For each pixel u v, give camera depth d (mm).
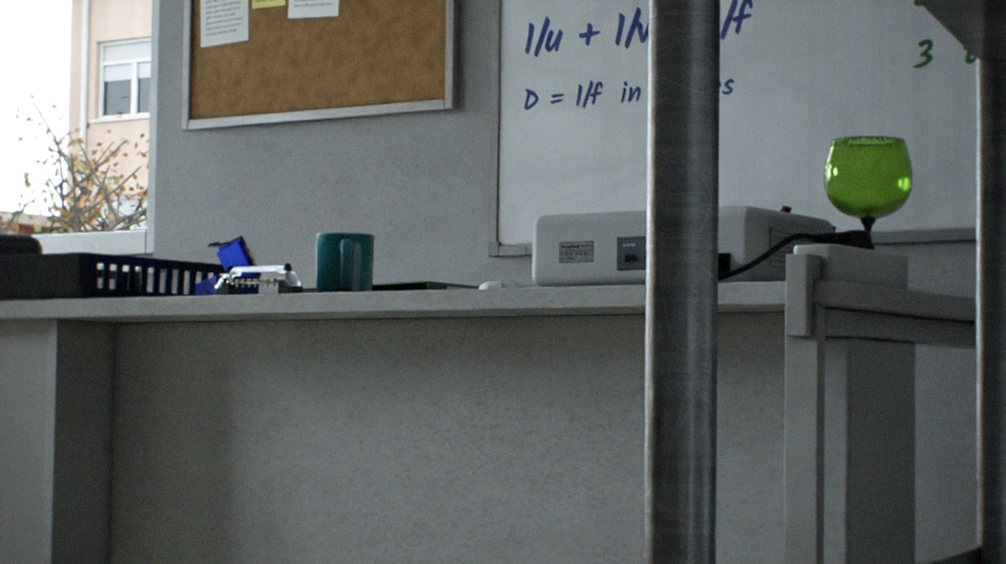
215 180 5463
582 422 2768
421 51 5121
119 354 3205
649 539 762
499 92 4992
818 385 2436
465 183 5050
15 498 3163
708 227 765
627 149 4800
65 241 5847
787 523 2445
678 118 765
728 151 4664
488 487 2840
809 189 4556
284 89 5340
